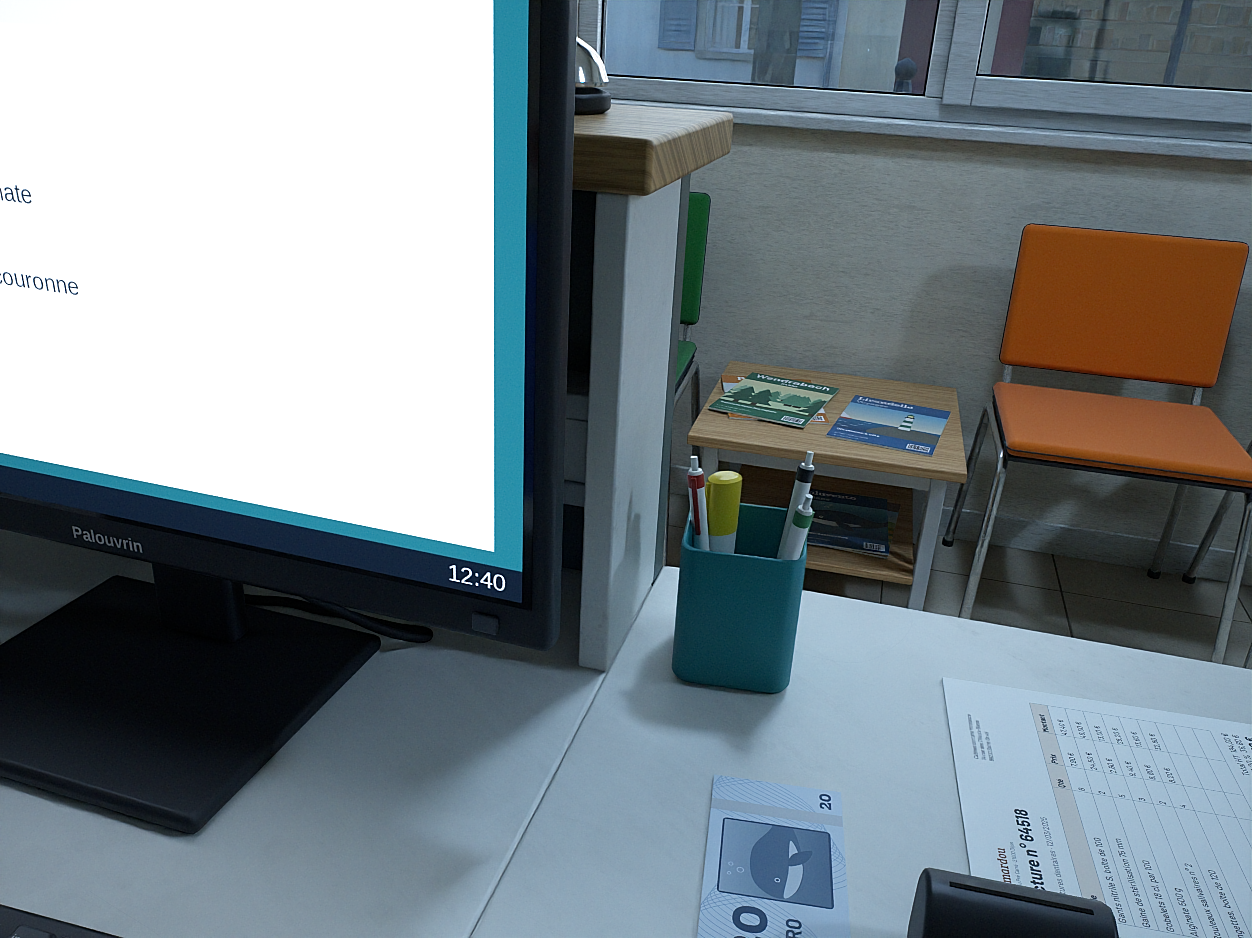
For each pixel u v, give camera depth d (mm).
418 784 566
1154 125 2180
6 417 564
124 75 462
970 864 528
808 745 614
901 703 658
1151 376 2149
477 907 489
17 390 554
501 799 558
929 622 753
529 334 448
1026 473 2458
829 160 2313
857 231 2355
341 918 479
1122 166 2159
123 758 556
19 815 529
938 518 1989
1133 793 586
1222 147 2071
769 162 2351
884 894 509
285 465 516
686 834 541
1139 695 680
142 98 463
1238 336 2220
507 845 527
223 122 455
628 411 622
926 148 2249
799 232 2391
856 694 665
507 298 444
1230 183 2117
